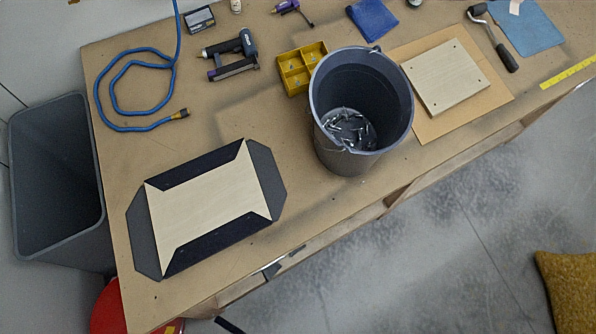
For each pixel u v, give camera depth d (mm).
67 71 1190
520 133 2079
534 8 1365
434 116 1100
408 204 1945
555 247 1902
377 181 1006
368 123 1062
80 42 1130
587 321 1631
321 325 1654
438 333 1677
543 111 1838
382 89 964
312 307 1685
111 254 1272
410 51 1221
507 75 1212
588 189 2069
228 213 913
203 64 1137
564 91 1201
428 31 1274
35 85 1171
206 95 1087
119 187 943
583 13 1378
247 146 1020
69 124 1314
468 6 1346
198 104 1072
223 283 860
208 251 866
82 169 1542
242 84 1115
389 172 1021
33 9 980
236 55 1163
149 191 923
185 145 1010
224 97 1089
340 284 1739
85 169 1557
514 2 1365
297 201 963
